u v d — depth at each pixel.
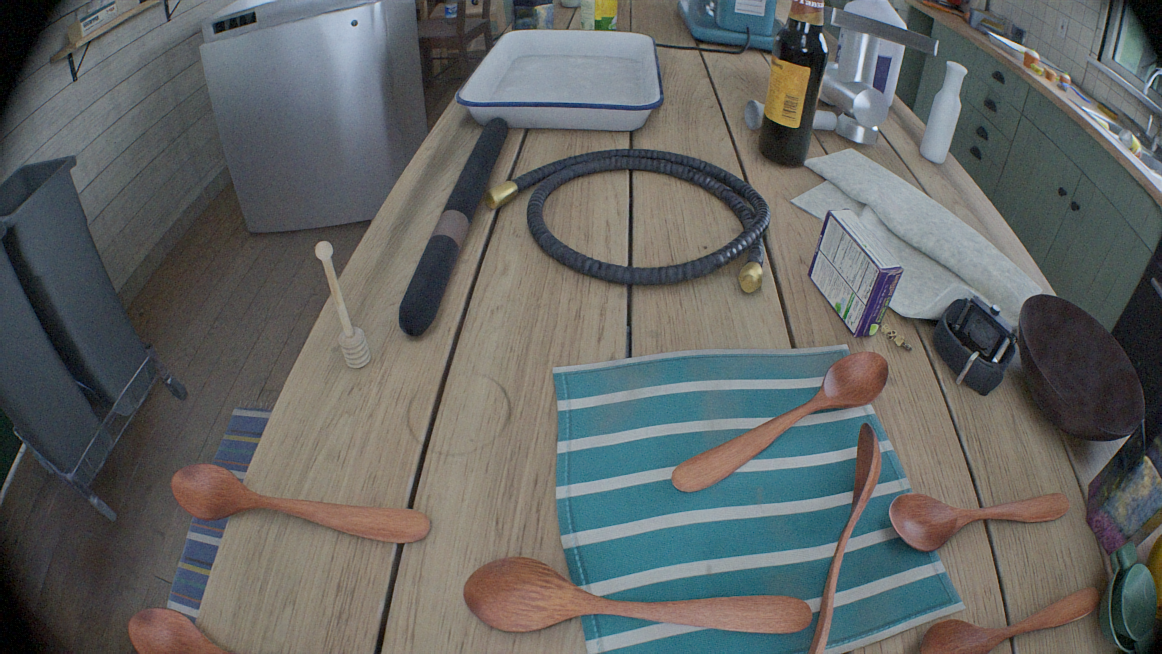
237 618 0.274
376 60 1.679
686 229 0.558
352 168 1.932
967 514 0.321
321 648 0.270
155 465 1.317
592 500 0.349
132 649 0.918
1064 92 1.462
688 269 0.482
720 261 0.487
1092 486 0.330
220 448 1.378
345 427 0.382
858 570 0.312
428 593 0.303
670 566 0.319
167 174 1.970
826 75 0.792
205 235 2.137
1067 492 0.339
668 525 0.338
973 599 0.289
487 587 0.294
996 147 1.882
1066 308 0.436
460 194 0.539
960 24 2.023
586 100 0.782
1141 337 1.076
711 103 0.802
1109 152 1.141
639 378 0.420
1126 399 0.365
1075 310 0.431
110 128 1.515
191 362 1.609
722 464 0.361
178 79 1.881
